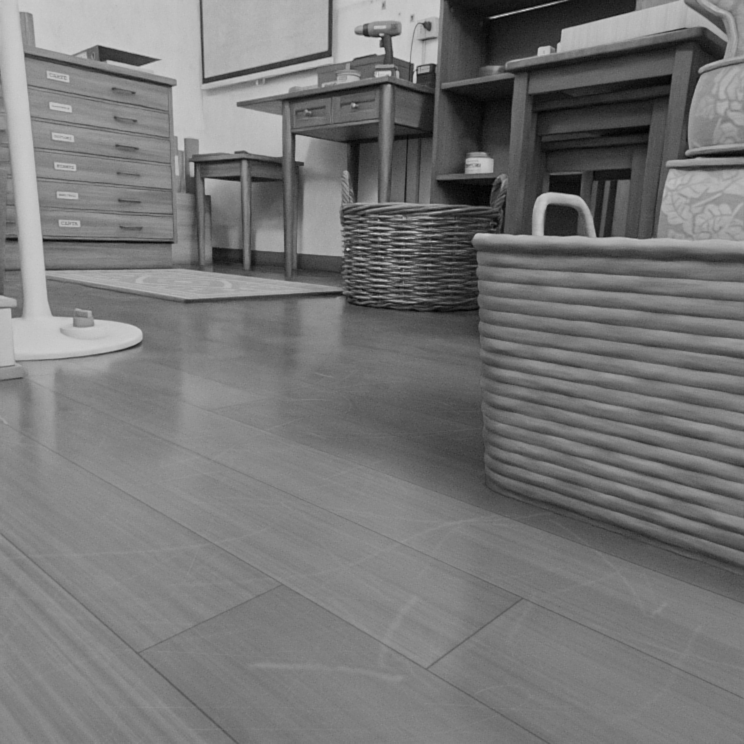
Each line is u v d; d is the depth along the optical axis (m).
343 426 0.706
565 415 0.475
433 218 1.720
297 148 3.476
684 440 0.423
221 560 0.414
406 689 0.303
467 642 0.339
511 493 0.526
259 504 0.499
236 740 0.271
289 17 3.322
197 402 0.783
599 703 0.299
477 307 1.865
